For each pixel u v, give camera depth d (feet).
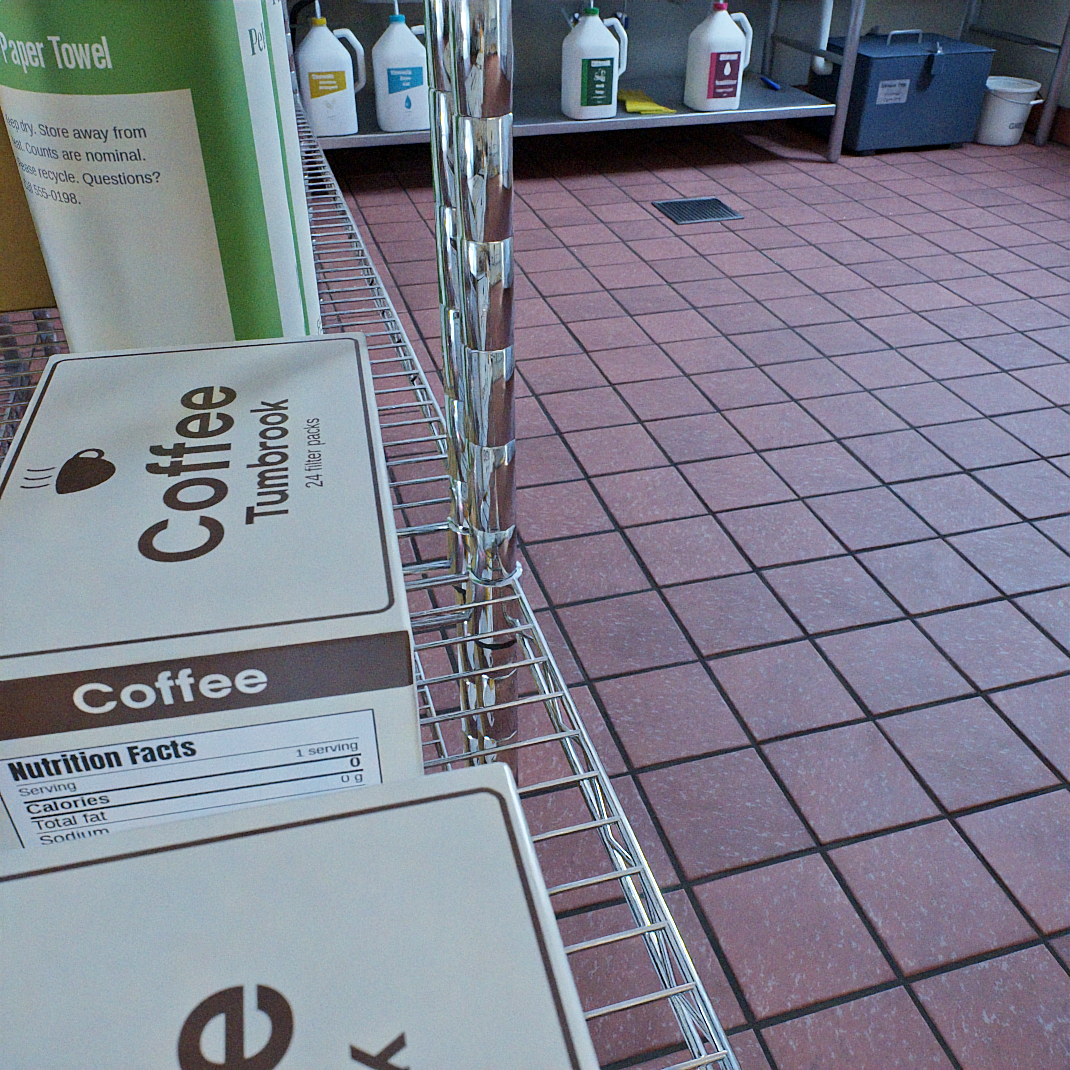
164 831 0.667
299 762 0.898
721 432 6.024
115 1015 0.563
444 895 0.628
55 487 1.011
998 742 3.989
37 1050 0.547
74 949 0.596
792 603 4.697
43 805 0.866
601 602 4.698
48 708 0.808
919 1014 3.076
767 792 3.775
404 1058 0.545
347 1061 0.543
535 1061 0.544
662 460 5.753
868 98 10.733
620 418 6.162
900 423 6.127
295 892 0.629
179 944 0.599
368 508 0.983
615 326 7.292
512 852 0.654
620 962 3.207
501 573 1.743
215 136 1.523
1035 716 4.106
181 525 0.958
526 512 5.312
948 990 3.137
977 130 11.562
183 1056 0.545
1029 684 4.270
